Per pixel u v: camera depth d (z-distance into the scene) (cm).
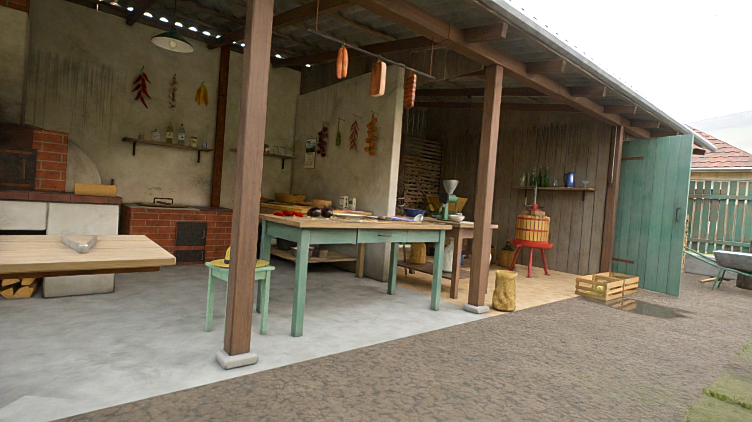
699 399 206.0
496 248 672.4
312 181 568.7
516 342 273.2
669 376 233.6
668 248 484.8
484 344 264.4
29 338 218.7
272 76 589.0
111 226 314.8
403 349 244.6
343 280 432.5
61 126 435.0
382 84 256.6
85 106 447.5
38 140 309.2
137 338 230.0
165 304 298.8
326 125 545.6
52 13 424.1
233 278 202.6
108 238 103.1
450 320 312.8
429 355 238.1
